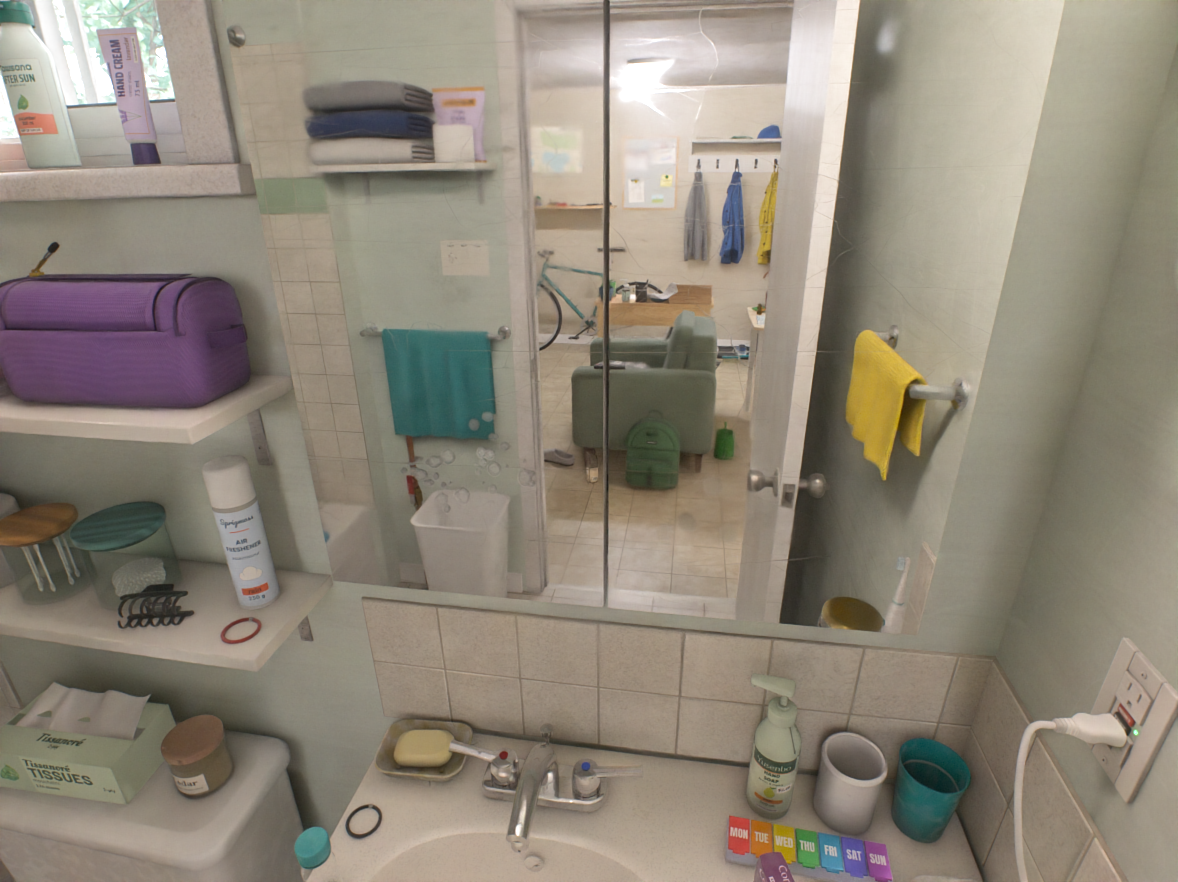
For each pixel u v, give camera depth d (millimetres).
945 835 738
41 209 690
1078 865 536
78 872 864
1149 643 481
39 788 857
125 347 593
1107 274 550
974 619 706
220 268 684
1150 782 468
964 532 667
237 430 765
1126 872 484
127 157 729
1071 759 567
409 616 828
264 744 946
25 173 647
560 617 795
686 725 826
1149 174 506
